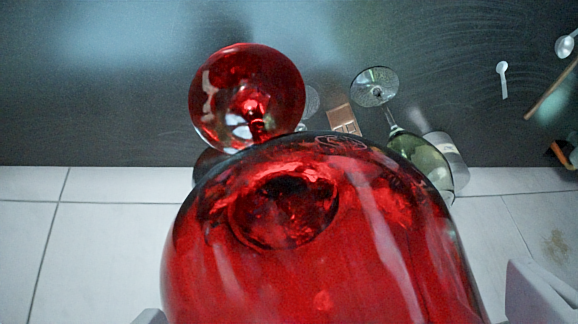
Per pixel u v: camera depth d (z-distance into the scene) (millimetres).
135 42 430
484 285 531
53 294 429
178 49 448
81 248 485
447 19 451
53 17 381
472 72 528
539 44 491
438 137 613
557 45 475
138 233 519
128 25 410
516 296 55
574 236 628
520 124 638
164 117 532
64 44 412
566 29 469
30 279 435
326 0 420
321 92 532
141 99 500
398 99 558
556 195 707
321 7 427
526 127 648
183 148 587
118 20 403
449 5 435
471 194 671
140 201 559
